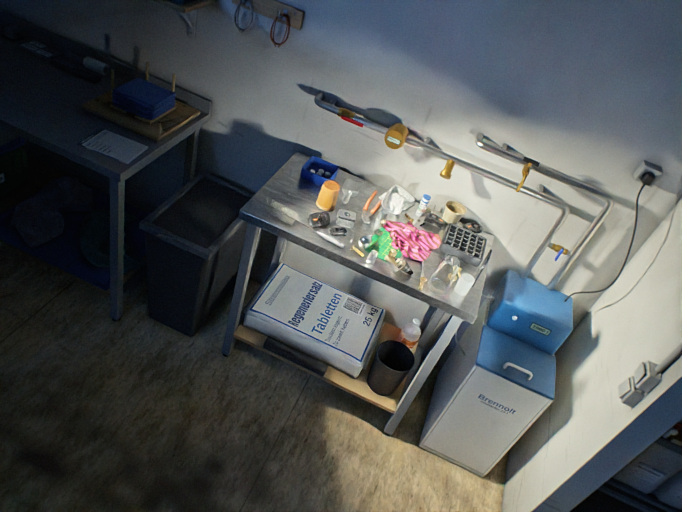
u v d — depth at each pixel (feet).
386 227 7.117
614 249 7.253
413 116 7.193
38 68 7.874
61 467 6.686
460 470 8.103
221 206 8.154
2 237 8.355
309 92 7.511
